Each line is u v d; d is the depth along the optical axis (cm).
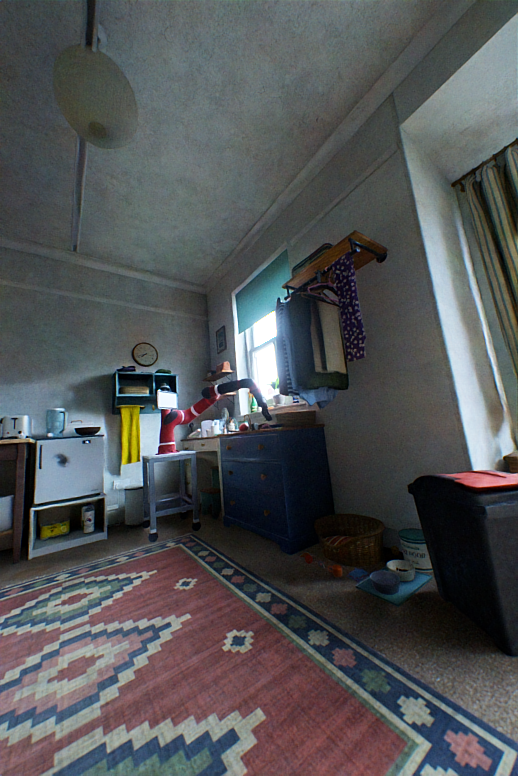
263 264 278.1
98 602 133.2
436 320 146.2
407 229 159.6
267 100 173.6
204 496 275.5
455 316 157.4
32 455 246.6
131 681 86.7
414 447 154.0
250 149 202.4
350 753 62.2
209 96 168.7
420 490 114.8
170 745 67.3
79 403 274.3
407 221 159.7
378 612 108.3
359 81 168.4
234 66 156.1
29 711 79.8
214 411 356.8
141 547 200.6
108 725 73.6
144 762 64.2
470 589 97.6
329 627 101.9
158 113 175.0
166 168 210.5
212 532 218.7
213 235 284.6
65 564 183.4
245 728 69.6
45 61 147.0
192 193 233.9
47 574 170.8
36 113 169.1
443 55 146.1
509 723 65.6
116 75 121.9
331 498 195.0
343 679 80.5
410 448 155.7
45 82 155.4
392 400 164.8
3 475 233.4
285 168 219.5
